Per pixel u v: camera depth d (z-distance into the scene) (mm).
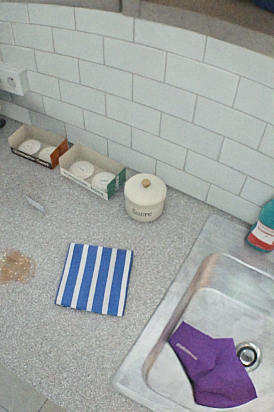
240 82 543
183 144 737
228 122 624
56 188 866
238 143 650
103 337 635
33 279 707
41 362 595
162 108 691
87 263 727
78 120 872
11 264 727
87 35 637
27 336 627
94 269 719
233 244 769
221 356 760
